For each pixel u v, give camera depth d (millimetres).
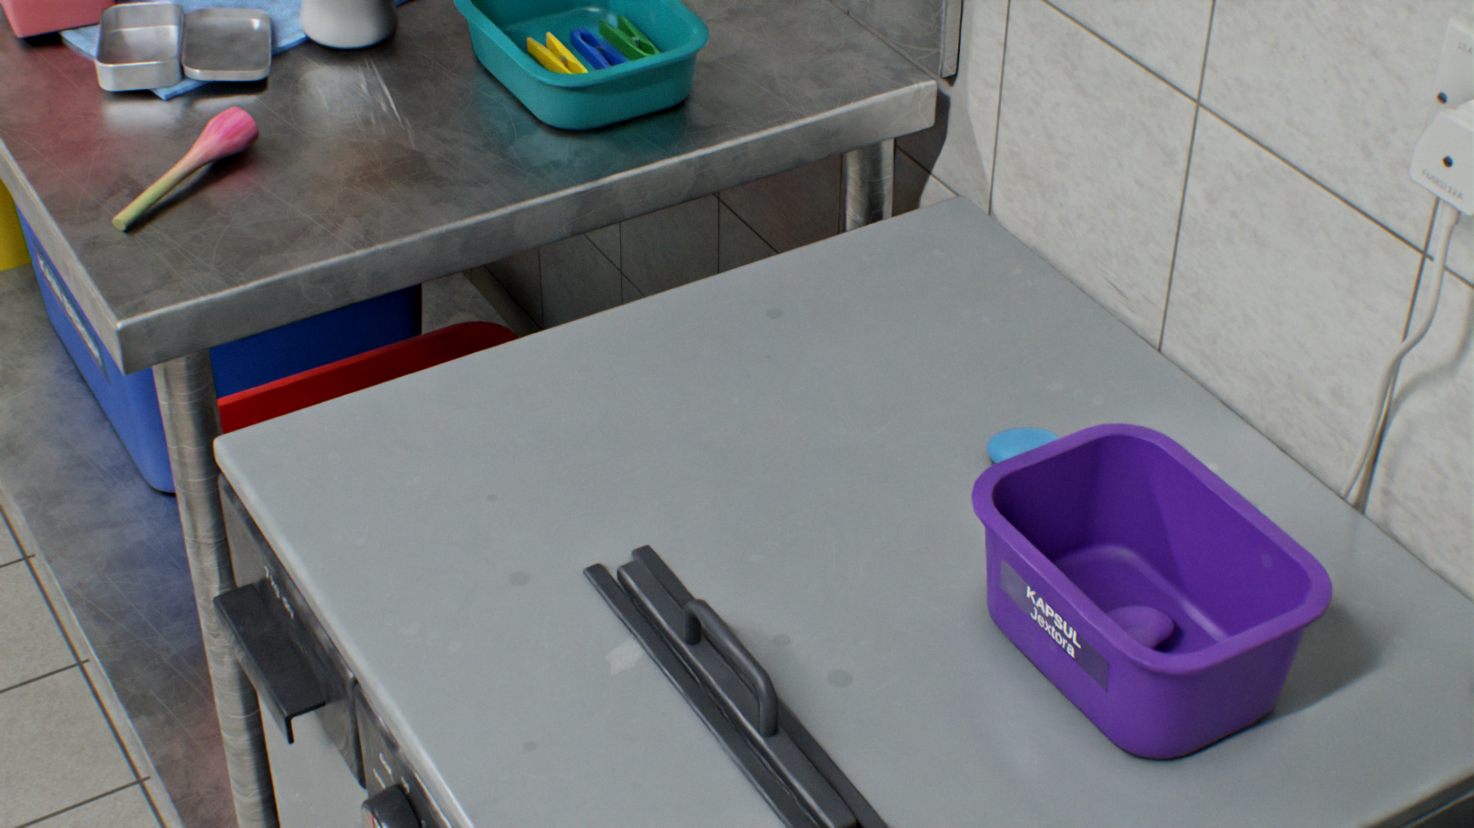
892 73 1644
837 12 1719
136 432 2291
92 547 2271
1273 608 1191
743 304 1493
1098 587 1265
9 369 2511
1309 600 1139
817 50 1671
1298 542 1305
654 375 1429
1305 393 1410
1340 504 1333
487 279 2692
